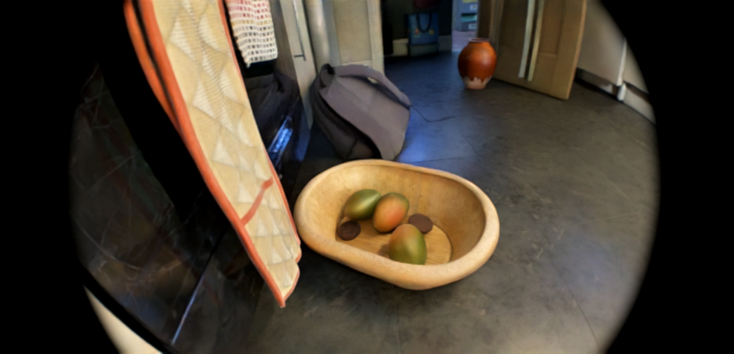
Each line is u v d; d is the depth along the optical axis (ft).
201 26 0.888
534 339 1.508
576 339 1.442
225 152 0.980
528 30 4.176
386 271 1.551
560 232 2.165
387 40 8.549
